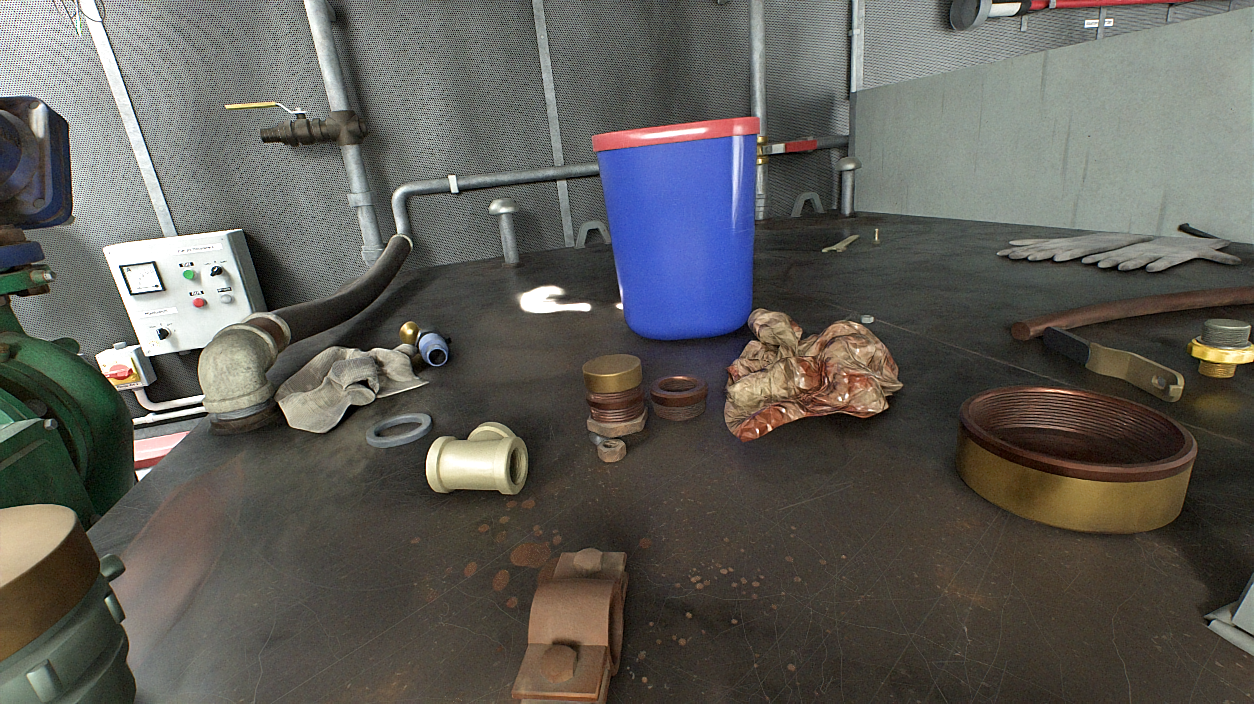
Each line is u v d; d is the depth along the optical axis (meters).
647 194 0.618
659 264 0.646
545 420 0.519
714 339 0.690
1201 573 0.275
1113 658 0.238
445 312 0.978
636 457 0.438
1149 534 0.304
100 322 1.439
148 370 1.475
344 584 0.333
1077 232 1.069
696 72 1.678
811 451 0.420
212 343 0.569
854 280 0.896
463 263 1.504
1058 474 0.305
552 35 1.543
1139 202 1.063
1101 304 0.608
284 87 1.408
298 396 0.588
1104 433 0.372
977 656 0.245
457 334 0.834
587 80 1.600
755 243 1.327
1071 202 1.181
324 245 1.532
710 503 0.371
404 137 1.513
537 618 0.242
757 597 0.290
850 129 1.782
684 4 1.616
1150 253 0.818
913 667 0.244
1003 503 0.331
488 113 1.553
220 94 1.377
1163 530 0.306
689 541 0.337
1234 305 0.617
